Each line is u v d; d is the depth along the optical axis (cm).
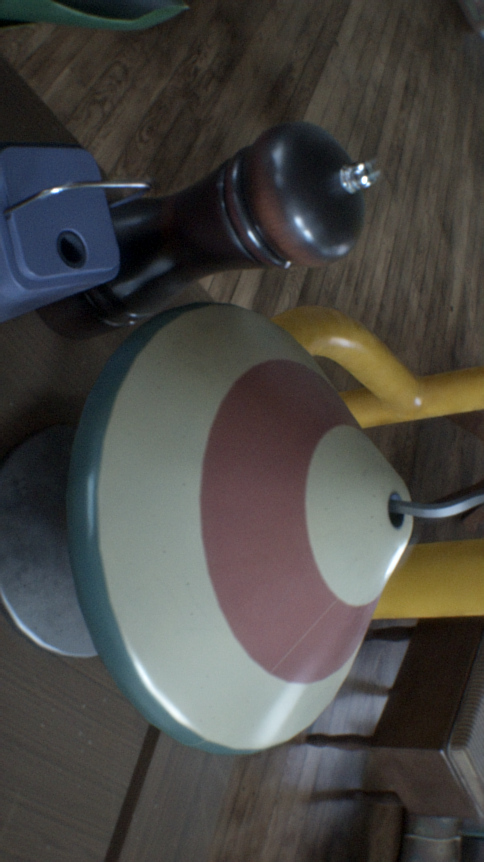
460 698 162.7
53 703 32.3
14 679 31.0
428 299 268.0
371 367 142.2
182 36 178.9
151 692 23.4
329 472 25.1
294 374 27.9
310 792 175.1
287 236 27.6
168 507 23.4
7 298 24.1
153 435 23.9
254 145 27.8
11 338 33.6
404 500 26.5
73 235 24.9
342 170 27.9
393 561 26.1
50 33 144.4
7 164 23.0
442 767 158.2
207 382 25.4
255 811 159.0
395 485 26.2
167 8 21.8
